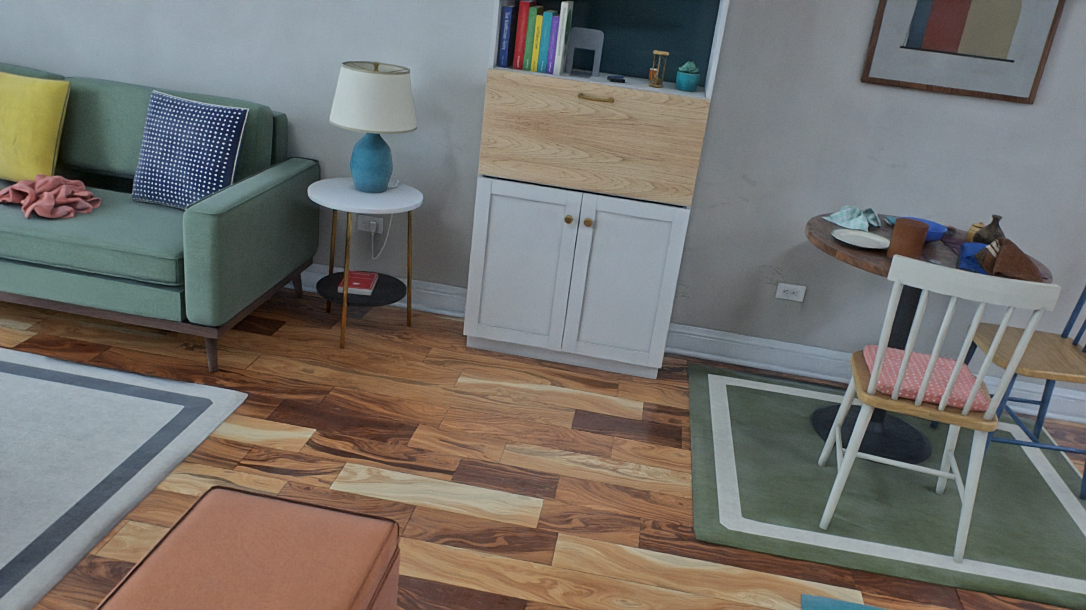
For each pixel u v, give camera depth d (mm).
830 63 3308
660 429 3153
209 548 1654
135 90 3456
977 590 2502
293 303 3794
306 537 1715
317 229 3745
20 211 3165
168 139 3305
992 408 2477
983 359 3619
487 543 2440
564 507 2641
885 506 2853
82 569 2159
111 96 3463
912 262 2356
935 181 3401
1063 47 3174
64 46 3731
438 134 3626
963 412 2503
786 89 3364
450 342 3619
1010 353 3000
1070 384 3602
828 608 2353
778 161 3462
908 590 2470
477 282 3442
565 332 3461
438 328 3733
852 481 2974
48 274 3047
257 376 3160
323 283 3555
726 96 3405
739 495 2811
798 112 3387
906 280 2376
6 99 3366
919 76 3262
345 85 3227
